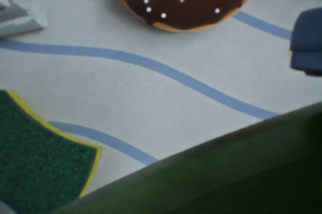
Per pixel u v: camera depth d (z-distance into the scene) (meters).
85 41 0.305
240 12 0.295
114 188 0.071
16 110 0.281
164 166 0.072
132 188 0.067
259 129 0.075
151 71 0.301
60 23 0.307
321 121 0.070
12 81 0.310
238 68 0.295
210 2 0.257
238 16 0.295
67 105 0.305
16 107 0.283
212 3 0.258
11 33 0.296
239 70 0.295
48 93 0.307
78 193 0.277
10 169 0.280
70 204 0.072
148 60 0.301
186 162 0.070
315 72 0.073
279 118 0.078
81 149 0.276
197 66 0.298
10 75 0.310
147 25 0.301
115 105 0.303
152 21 0.271
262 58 0.294
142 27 0.301
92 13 0.305
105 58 0.304
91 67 0.304
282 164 0.063
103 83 0.303
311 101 0.290
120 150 0.302
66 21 0.306
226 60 0.296
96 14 0.305
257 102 0.294
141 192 0.066
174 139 0.299
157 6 0.261
